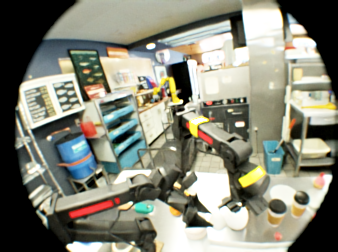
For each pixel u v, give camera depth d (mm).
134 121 2793
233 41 2094
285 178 677
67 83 1781
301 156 1546
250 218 534
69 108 1813
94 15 1585
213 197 679
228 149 367
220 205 424
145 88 3886
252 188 337
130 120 2948
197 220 384
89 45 2392
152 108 3522
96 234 343
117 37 2658
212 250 451
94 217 675
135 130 3085
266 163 1862
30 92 1345
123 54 3210
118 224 405
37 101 1431
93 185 2373
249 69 1972
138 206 675
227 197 452
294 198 461
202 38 3757
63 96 1734
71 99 1839
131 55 3507
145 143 3202
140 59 3857
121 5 1541
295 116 1968
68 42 2015
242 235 479
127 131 3103
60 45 1895
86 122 2168
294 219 470
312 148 1779
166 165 432
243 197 397
